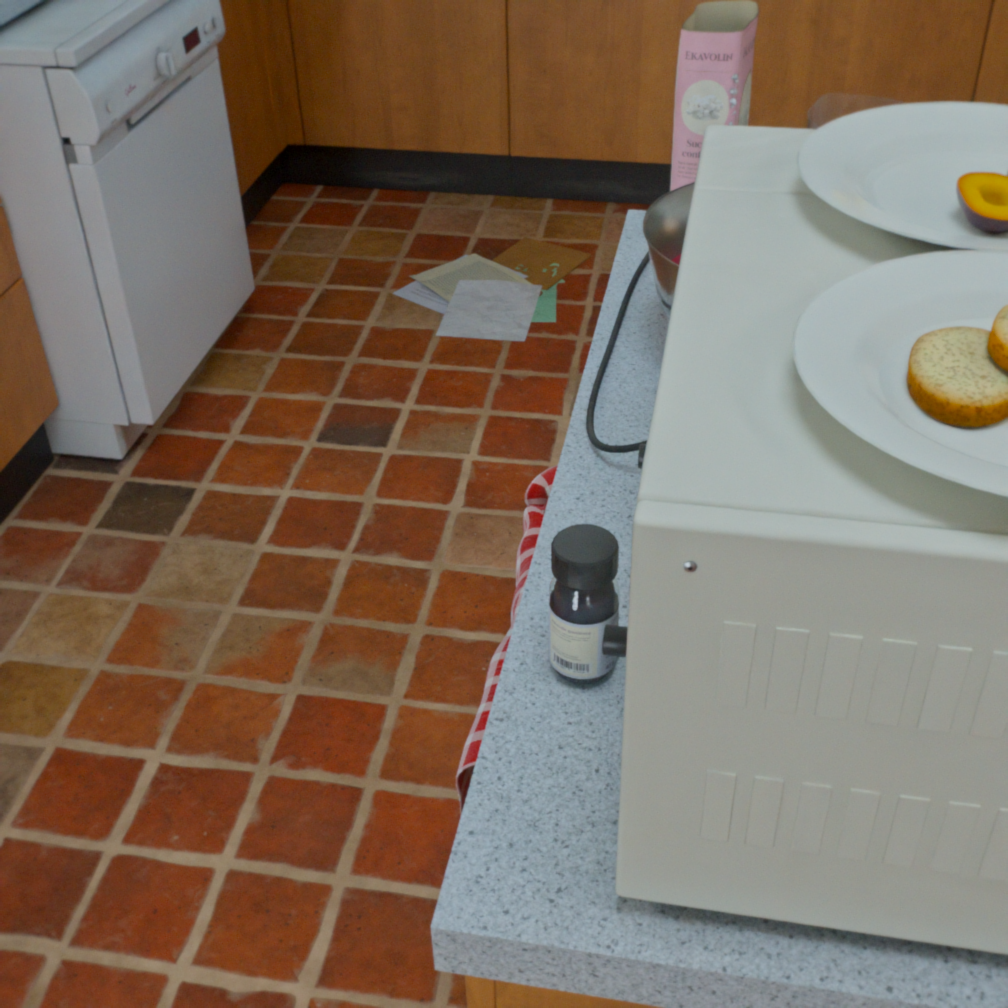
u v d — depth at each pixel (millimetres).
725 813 608
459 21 3306
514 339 2975
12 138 2187
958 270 638
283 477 2551
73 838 1842
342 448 2631
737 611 532
